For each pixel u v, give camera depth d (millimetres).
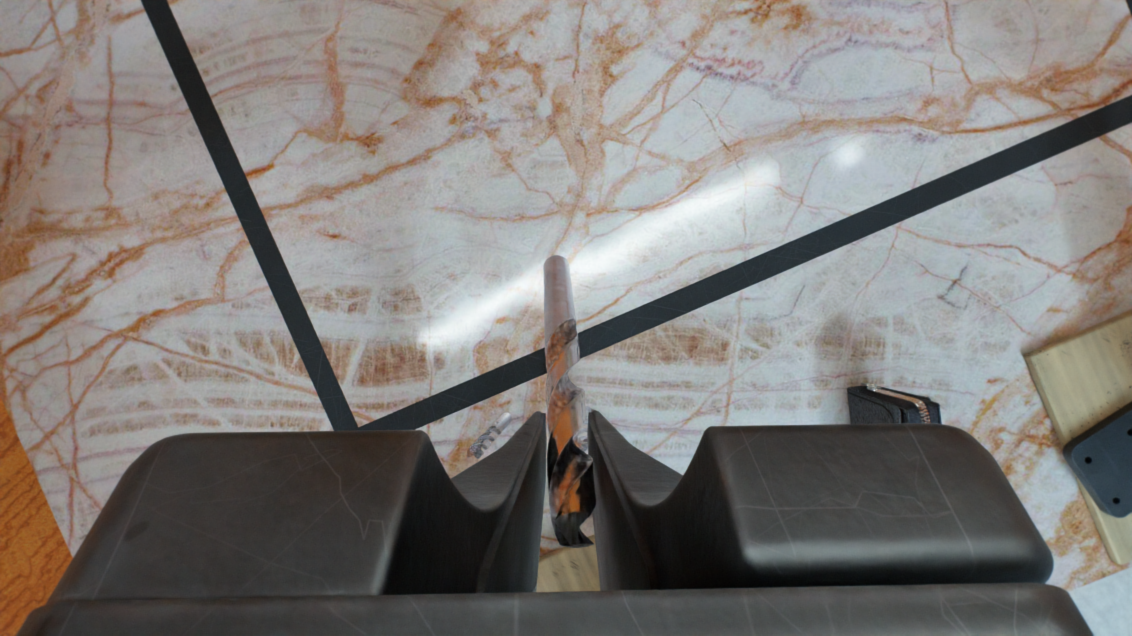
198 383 521
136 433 525
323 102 510
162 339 521
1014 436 496
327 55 509
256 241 515
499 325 510
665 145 500
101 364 524
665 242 502
